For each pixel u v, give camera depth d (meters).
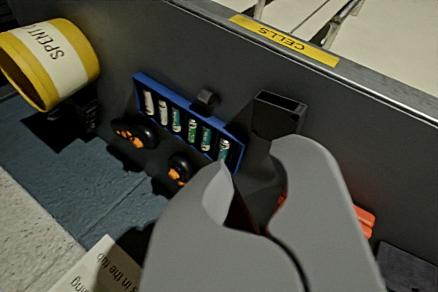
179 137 0.392
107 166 0.644
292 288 0.054
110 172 0.634
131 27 0.321
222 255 0.071
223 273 0.065
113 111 0.523
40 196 0.575
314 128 0.247
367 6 0.385
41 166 0.623
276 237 0.068
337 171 0.081
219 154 0.346
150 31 0.304
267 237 0.085
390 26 0.347
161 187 0.624
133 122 0.475
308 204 0.073
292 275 0.056
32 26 0.374
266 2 0.350
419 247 0.259
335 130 0.235
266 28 0.240
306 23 0.322
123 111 0.493
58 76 0.378
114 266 0.499
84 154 0.658
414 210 0.236
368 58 0.283
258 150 0.319
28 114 0.721
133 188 0.617
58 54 0.373
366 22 0.346
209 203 0.108
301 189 0.080
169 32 0.286
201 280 0.067
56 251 0.508
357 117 0.214
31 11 0.467
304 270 0.056
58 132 0.693
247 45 0.236
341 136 0.235
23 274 0.476
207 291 0.063
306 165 0.091
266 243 0.067
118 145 0.638
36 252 0.502
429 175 0.207
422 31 0.349
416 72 0.276
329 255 0.056
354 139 0.229
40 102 0.436
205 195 0.107
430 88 0.259
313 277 0.054
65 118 0.727
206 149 0.363
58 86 0.384
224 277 0.064
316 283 0.052
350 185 0.264
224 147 0.329
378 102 0.196
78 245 0.521
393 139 0.207
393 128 0.202
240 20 0.244
